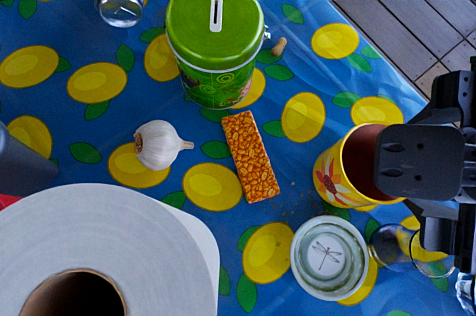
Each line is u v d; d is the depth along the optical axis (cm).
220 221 36.3
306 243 35.4
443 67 133.3
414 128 18.0
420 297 35.9
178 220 13.7
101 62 40.2
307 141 39.8
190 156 38.0
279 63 42.5
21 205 13.3
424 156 17.8
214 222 36.2
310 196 37.9
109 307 20.7
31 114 37.6
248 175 36.4
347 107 41.6
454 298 36.2
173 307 12.8
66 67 39.6
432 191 17.7
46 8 41.5
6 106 37.6
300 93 41.5
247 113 38.5
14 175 28.4
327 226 35.9
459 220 23.5
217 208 36.6
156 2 43.3
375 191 35.8
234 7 29.3
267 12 44.4
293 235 36.5
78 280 16.6
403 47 134.2
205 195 36.9
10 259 12.8
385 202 28.1
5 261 12.7
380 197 32.8
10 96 38.0
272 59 42.5
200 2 29.1
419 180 17.9
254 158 37.0
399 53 133.2
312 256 35.2
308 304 34.7
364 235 37.2
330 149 33.4
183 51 28.3
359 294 35.5
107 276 12.9
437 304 35.9
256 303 34.3
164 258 13.3
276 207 37.2
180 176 37.2
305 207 37.5
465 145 18.5
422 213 25.1
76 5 42.1
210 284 13.2
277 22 44.1
